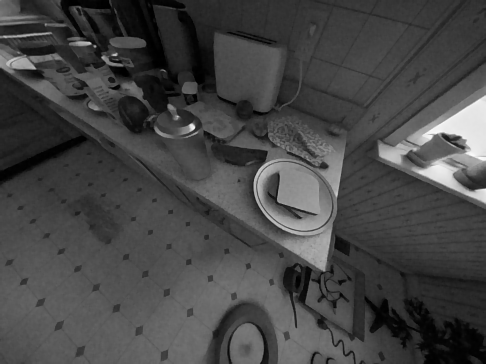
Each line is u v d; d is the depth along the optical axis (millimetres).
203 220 1123
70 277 815
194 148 216
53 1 684
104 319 738
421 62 325
